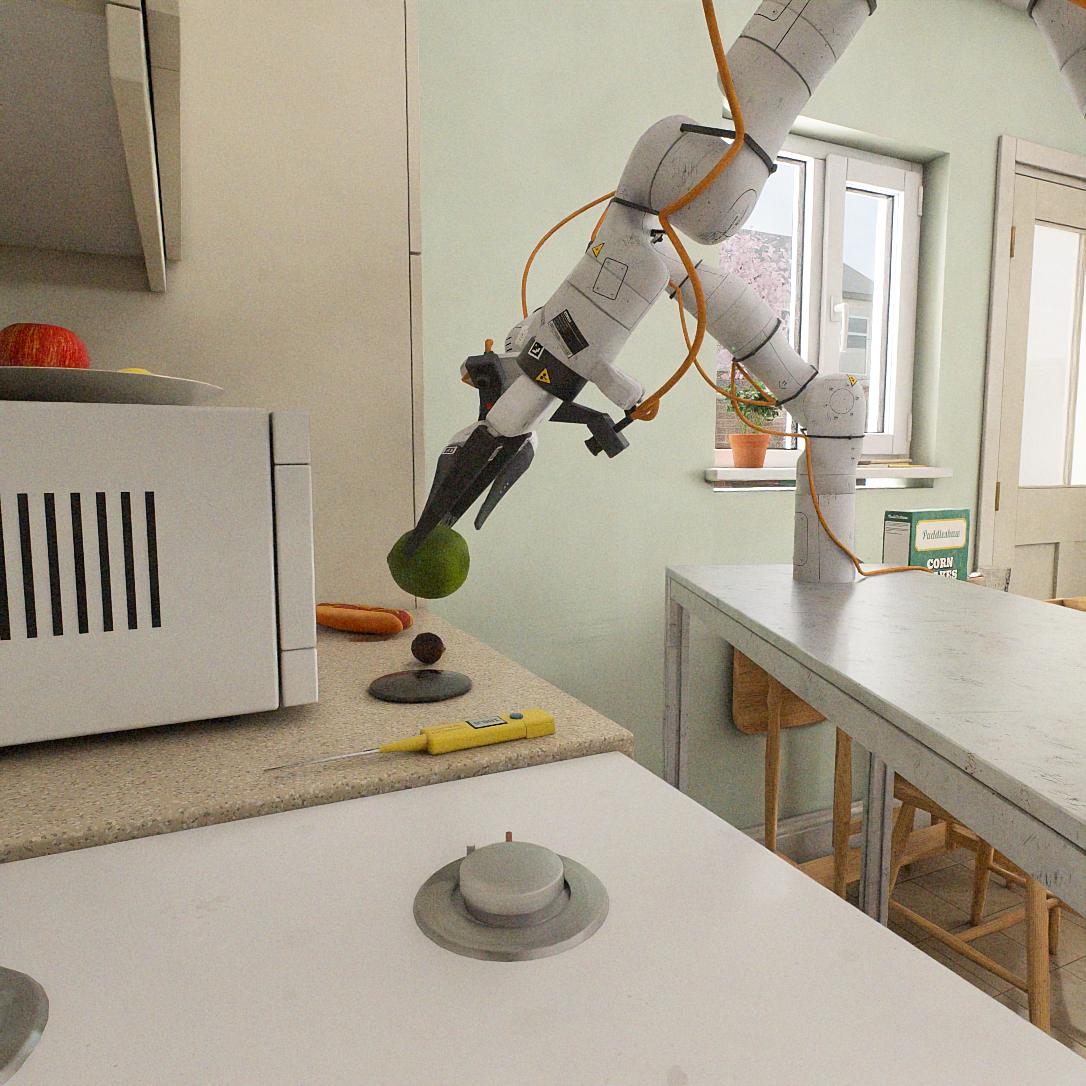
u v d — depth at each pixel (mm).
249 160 1001
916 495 2256
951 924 1885
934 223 2240
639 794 528
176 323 983
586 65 1691
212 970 345
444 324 1609
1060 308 2488
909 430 2297
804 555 1236
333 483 1084
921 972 343
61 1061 293
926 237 2266
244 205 1003
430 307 1593
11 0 424
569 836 469
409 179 1092
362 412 1092
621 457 1820
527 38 1628
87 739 605
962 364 2287
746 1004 323
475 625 1701
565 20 1660
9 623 548
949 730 551
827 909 392
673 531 1903
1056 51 528
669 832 474
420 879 420
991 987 1659
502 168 1631
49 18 441
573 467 1768
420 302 1115
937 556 1568
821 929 375
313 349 1056
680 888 411
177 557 592
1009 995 1634
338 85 1039
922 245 2279
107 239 878
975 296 2284
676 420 1876
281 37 1004
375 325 1089
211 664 610
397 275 1095
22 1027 306
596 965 348
